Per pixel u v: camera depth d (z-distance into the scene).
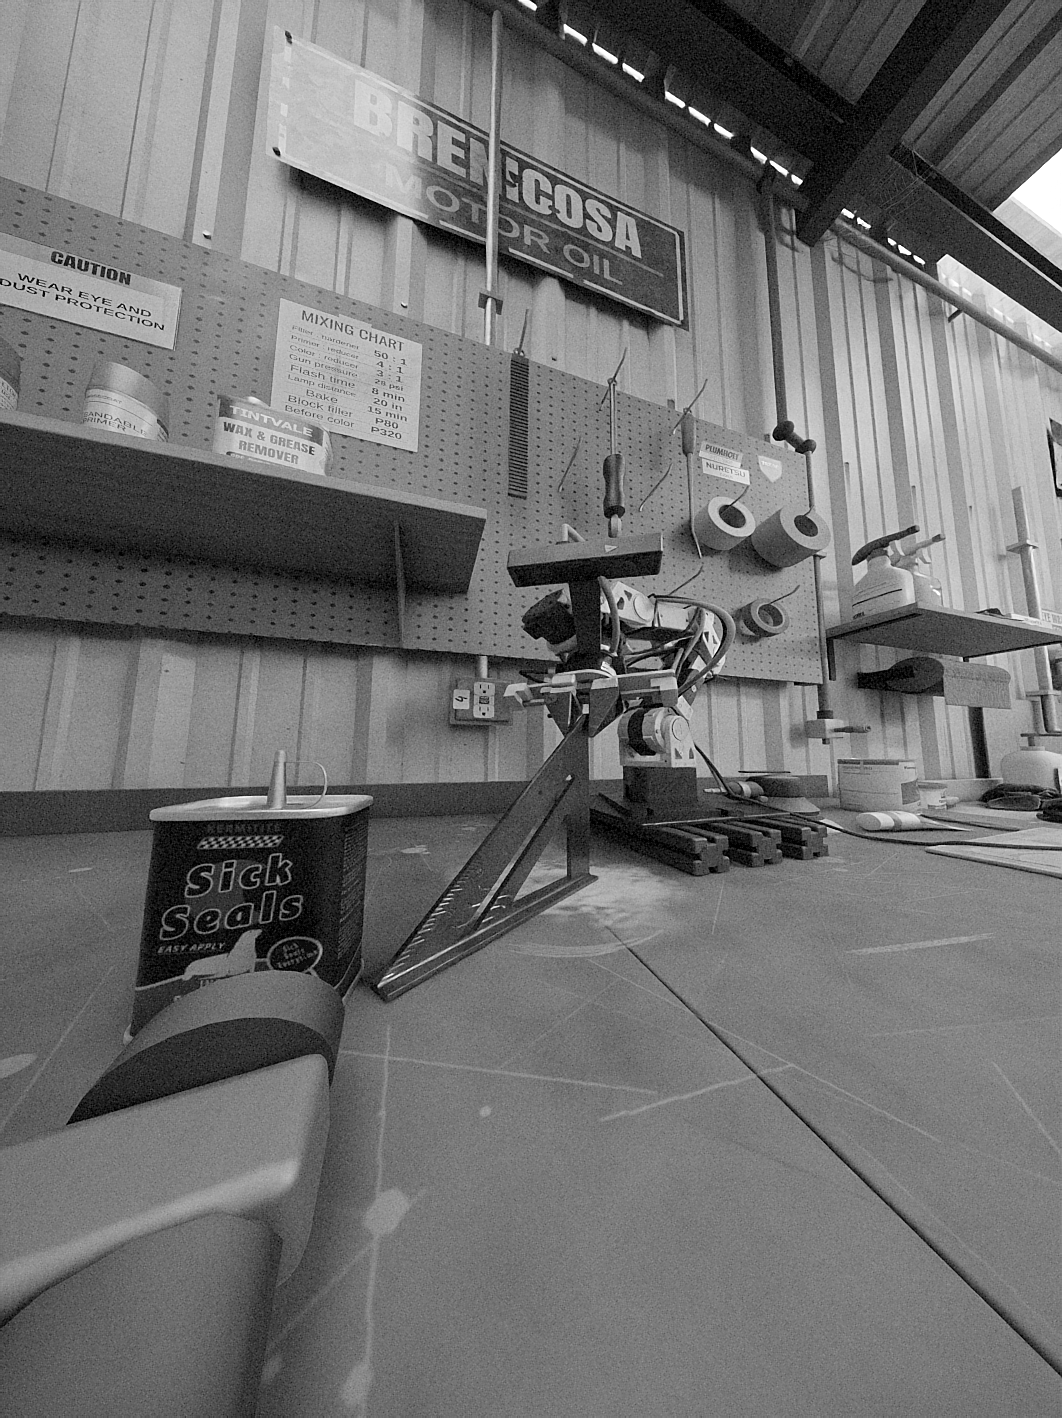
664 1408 0.056
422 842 0.401
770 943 0.193
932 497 1.189
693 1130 0.097
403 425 0.602
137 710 0.496
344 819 0.145
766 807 0.487
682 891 0.264
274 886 0.133
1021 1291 0.069
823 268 1.094
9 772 0.469
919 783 0.794
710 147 0.928
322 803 0.172
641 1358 0.061
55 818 0.432
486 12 0.761
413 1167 0.088
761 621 0.755
